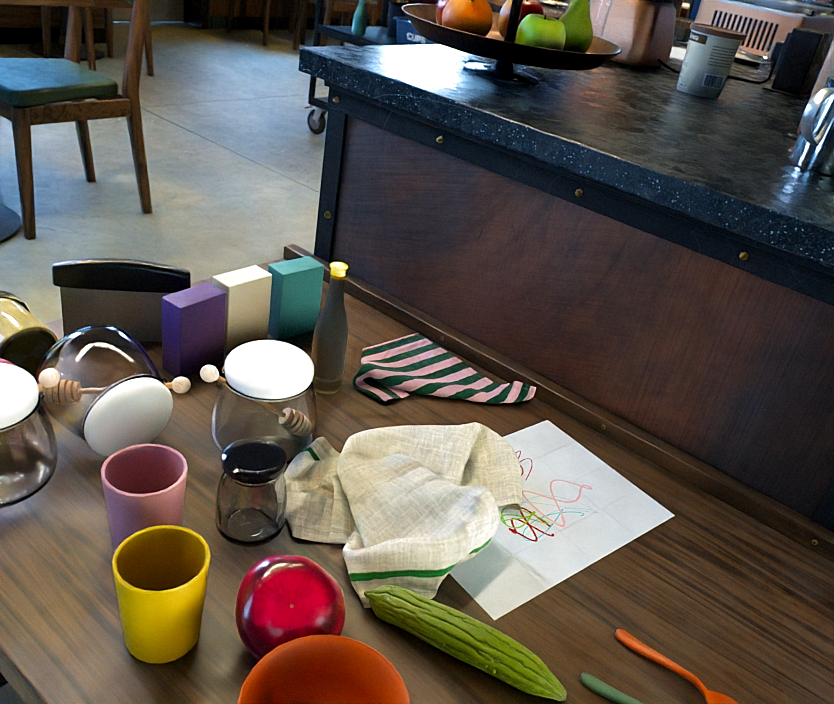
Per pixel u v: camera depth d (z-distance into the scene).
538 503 0.885
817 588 0.840
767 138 1.157
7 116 2.312
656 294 0.950
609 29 1.537
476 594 0.751
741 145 1.080
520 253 1.059
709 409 0.951
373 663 0.604
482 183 1.064
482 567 0.783
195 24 5.996
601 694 0.671
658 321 0.959
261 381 0.808
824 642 0.773
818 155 1.001
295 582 0.621
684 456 0.978
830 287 0.817
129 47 2.472
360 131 1.176
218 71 4.855
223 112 4.071
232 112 4.099
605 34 1.544
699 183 0.861
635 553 0.840
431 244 1.154
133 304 1.010
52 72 2.464
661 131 1.072
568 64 1.110
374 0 5.676
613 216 0.950
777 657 0.746
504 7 1.274
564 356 1.064
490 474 0.901
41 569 0.692
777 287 0.856
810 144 1.006
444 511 0.783
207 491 0.813
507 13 1.267
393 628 0.700
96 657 0.626
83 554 0.714
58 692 0.595
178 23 6.024
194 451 0.864
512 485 0.879
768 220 0.818
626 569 0.816
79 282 0.970
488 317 1.127
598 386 1.043
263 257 2.619
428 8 1.292
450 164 1.088
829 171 1.001
